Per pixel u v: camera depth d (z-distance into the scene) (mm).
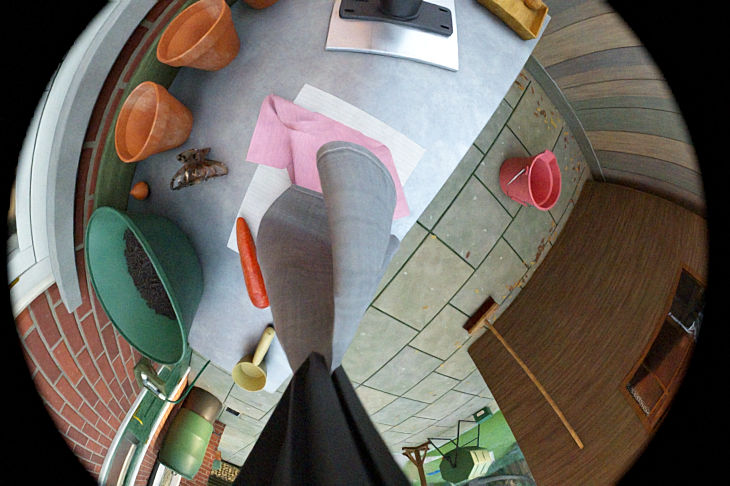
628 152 531
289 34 221
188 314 265
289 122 260
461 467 1538
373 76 259
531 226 1259
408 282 1347
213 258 342
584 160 1076
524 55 225
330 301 114
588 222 1027
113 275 260
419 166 308
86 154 126
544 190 988
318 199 302
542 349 992
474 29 215
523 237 1284
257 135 279
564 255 1168
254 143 283
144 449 527
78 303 164
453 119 283
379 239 95
